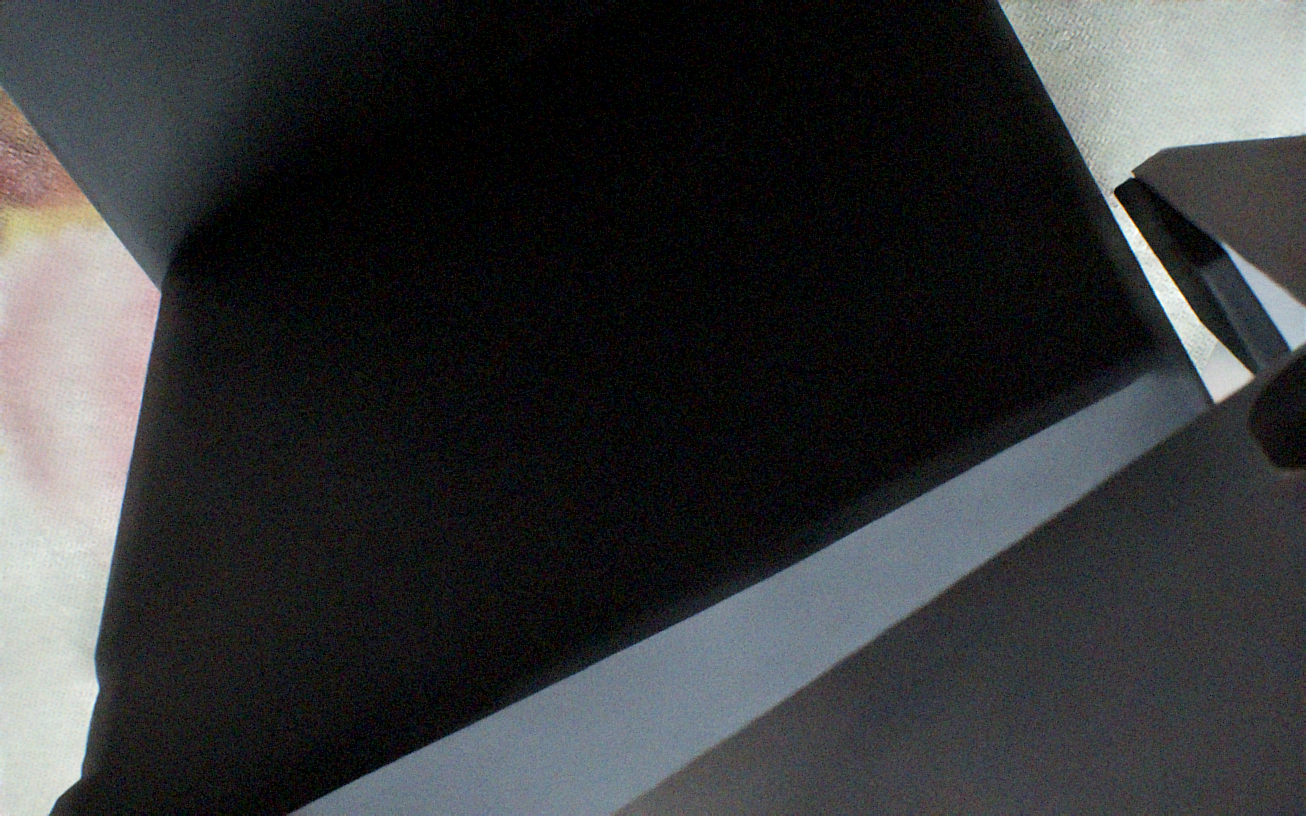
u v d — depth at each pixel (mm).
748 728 91
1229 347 165
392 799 159
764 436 160
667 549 156
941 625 87
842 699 87
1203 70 368
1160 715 69
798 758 85
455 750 157
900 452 152
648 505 161
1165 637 73
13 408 387
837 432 156
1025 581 85
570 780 159
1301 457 77
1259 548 74
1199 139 374
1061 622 80
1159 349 147
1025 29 363
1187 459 85
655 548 157
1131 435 149
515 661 156
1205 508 80
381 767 158
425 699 158
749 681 156
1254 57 367
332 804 159
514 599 160
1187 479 83
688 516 157
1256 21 364
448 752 157
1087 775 68
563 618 157
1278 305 136
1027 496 151
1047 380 150
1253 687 66
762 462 158
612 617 155
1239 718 65
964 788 73
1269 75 369
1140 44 365
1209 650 70
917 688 83
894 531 151
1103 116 371
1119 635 76
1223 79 369
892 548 152
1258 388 86
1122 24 363
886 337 162
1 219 369
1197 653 71
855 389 159
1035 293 157
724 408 165
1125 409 148
